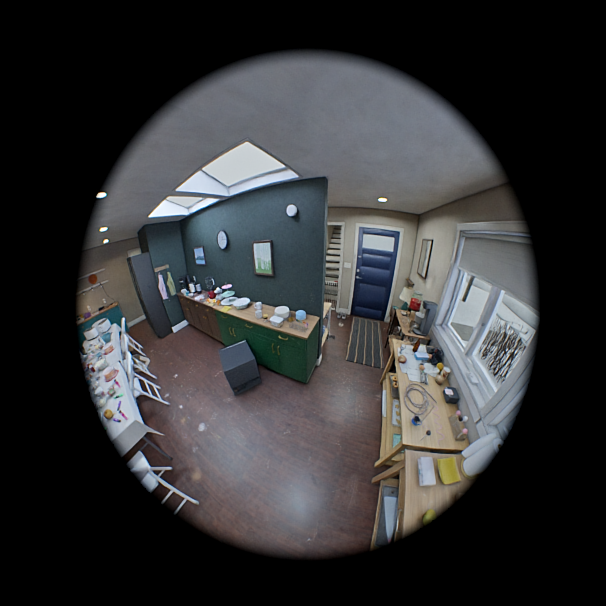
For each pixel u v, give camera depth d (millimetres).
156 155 454
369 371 2173
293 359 1831
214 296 2523
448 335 1315
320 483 939
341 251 3268
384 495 667
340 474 1001
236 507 686
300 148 774
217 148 628
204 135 475
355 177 1238
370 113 404
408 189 1255
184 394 1609
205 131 449
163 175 691
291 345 1750
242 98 319
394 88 242
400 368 1266
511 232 446
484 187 591
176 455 920
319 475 1005
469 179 610
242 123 470
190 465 889
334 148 760
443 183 849
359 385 1958
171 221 2355
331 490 878
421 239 2235
